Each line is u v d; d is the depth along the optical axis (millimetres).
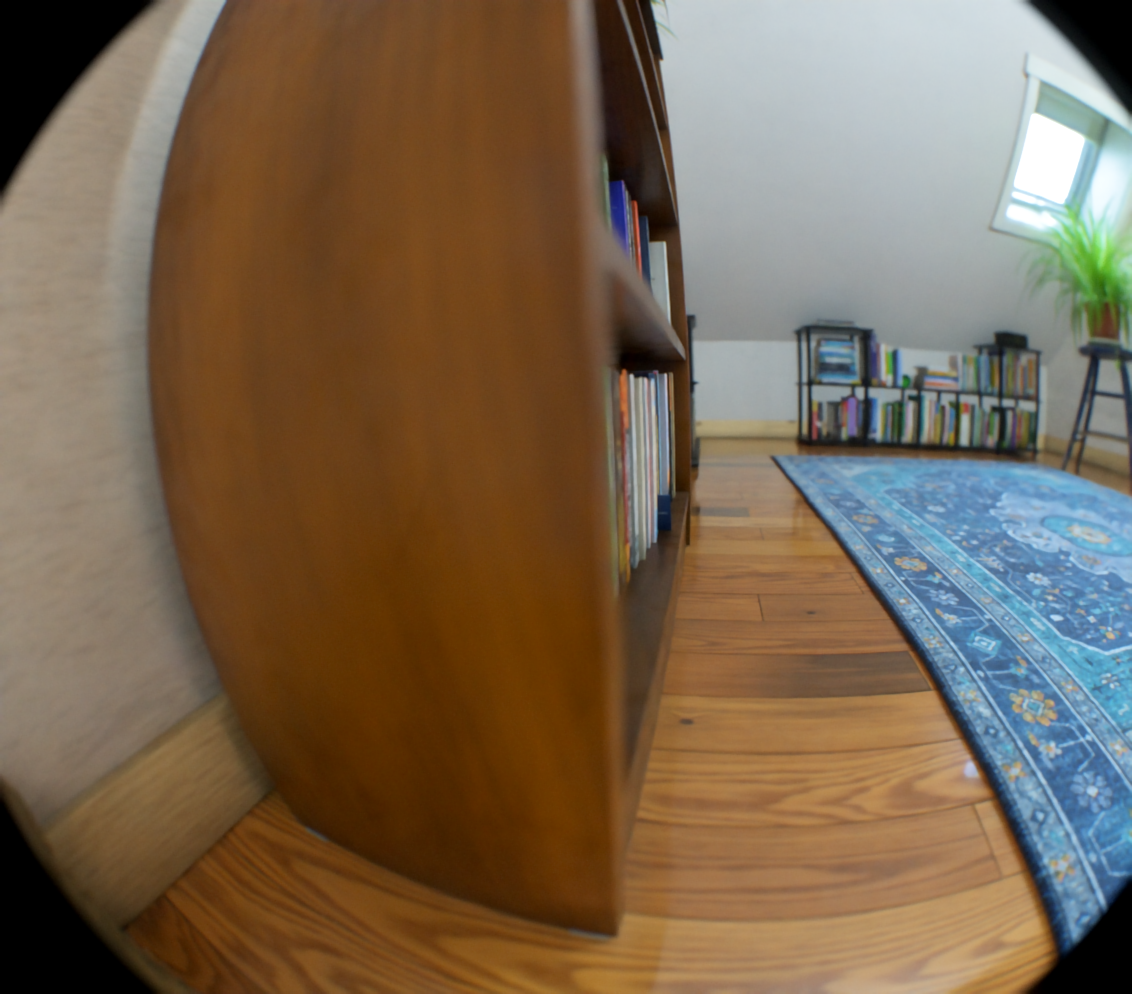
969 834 187
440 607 140
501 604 133
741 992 133
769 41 920
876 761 296
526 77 91
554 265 105
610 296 197
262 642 180
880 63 847
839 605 577
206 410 153
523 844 168
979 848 171
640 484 498
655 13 904
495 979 152
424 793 175
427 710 156
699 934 181
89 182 108
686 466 824
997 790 208
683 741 367
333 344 127
